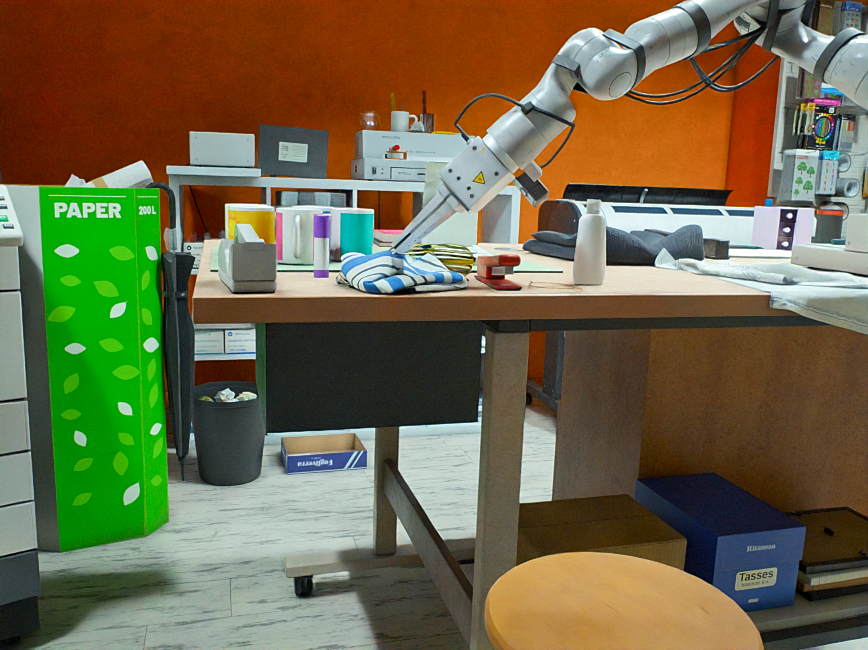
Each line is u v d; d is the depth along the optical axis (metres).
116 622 1.869
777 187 3.877
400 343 1.549
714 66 4.133
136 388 2.241
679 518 1.531
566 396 2.113
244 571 2.145
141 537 2.323
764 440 1.834
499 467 1.173
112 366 2.196
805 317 1.273
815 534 1.670
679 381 1.738
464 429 3.438
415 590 2.076
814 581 1.507
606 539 1.413
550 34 3.854
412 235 1.091
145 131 3.429
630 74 0.992
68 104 3.325
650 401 1.725
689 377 1.743
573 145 3.995
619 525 1.475
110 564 2.153
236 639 1.820
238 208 1.320
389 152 3.178
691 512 1.517
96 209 2.103
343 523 2.477
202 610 1.939
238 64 3.484
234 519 2.477
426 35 3.689
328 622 1.907
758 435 1.827
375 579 2.127
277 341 1.481
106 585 2.039
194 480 2.790
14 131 3.286
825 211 1.999
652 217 3.322
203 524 2.432
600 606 0.874
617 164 4.082
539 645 0.794
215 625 1.875
